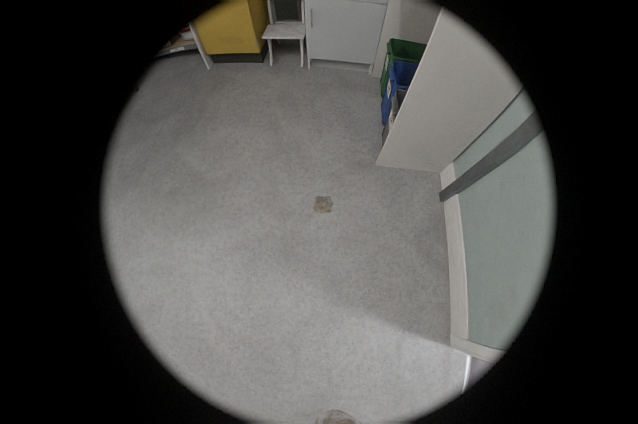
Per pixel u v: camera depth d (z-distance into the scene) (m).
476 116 0.761
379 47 1.264
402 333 0.903
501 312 0.640
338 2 1.018
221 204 1.096
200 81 1.440
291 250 1.023
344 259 1.016
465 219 0.946
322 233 1.058
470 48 0.513
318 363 0.851
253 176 1.161
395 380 0.829
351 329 0.906
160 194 1.106
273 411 0.765
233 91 1.398
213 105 1.348
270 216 1.082
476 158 0.894
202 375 0.801
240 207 1.094
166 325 0.869
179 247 1.006
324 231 1.062
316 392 0.806
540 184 0.541
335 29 1.181
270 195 1.123
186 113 1.322
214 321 0.893
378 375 0.837
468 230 0.914
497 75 0.570
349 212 1.103
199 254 0.999
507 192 0.695
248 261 0.998
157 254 0.987
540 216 0.535
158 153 1.204
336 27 1.168
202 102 1.359
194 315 0.897
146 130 1.271
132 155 1.197
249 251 1.015
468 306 0.834
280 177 1.164
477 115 0.755
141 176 1.144
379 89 1.439
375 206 1.120
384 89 1.331
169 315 0.887
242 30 1.229
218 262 0.990
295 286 0.965
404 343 0.887
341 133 1.285
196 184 1.134
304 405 0.783
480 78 0.601
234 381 0.805
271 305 0.932
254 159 1.200
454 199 1.040
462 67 0.582
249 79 1.445
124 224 1.033
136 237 1.012
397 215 1.105
